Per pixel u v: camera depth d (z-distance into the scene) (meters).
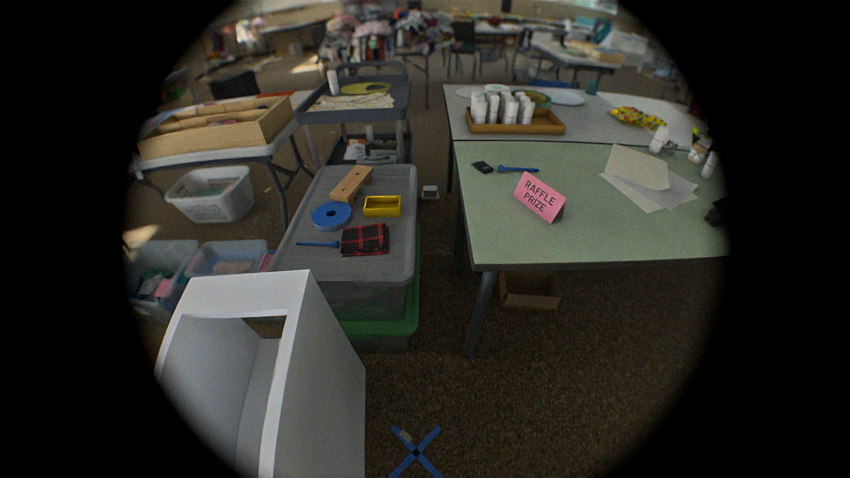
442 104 3.350
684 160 0.932
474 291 1.388
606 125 1.133
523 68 4.886
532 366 1.112
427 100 3.150
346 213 0.836
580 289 1.382
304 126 1.036
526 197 0.715
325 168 1.074
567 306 1.313
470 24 3.539
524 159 0.898
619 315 1.263
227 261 1.200
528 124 1.027
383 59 2.398
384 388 1.061
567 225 0.664
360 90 1.259
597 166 0.871
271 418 0.384
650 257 0.584
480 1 6.352
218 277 0.581
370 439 0.927
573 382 1.053
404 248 0.763
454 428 0.953
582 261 0.581
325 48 2.673
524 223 0.671
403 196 0.935
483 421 0.968
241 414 0.649
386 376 1.095
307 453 0.456
